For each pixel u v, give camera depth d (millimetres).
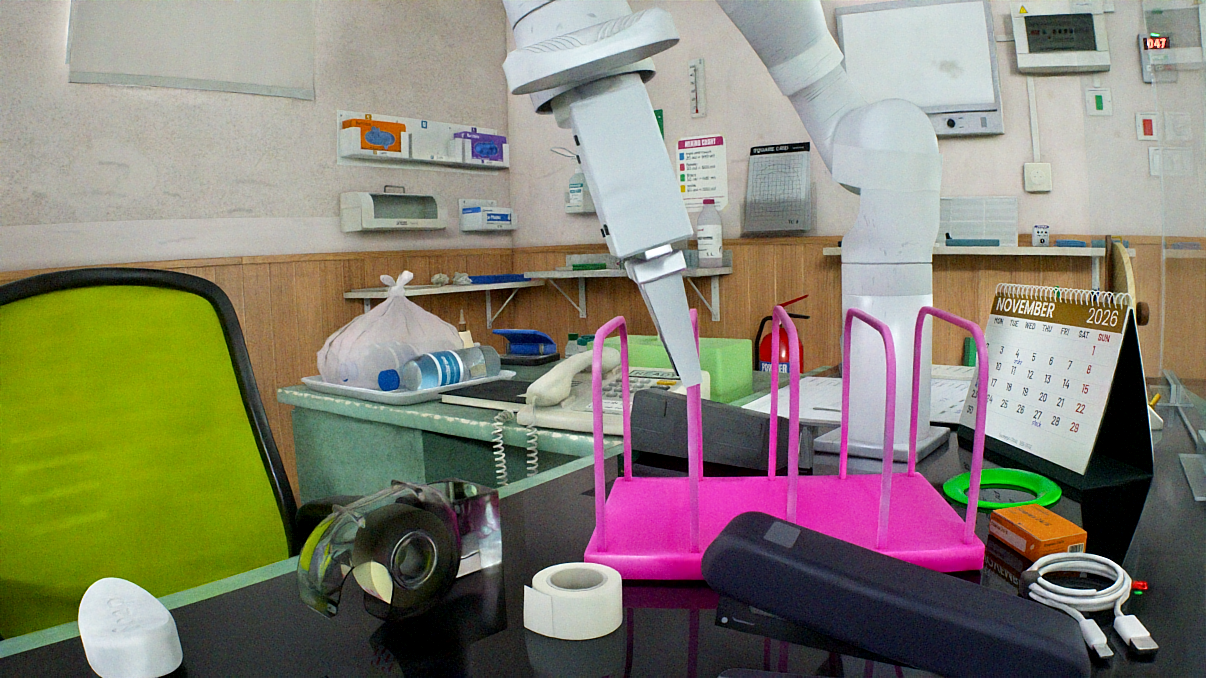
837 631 271
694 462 448
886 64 2224
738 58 2590
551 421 974
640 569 454
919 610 257
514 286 2975
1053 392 610
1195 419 713
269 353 2375
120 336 957
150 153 2003
